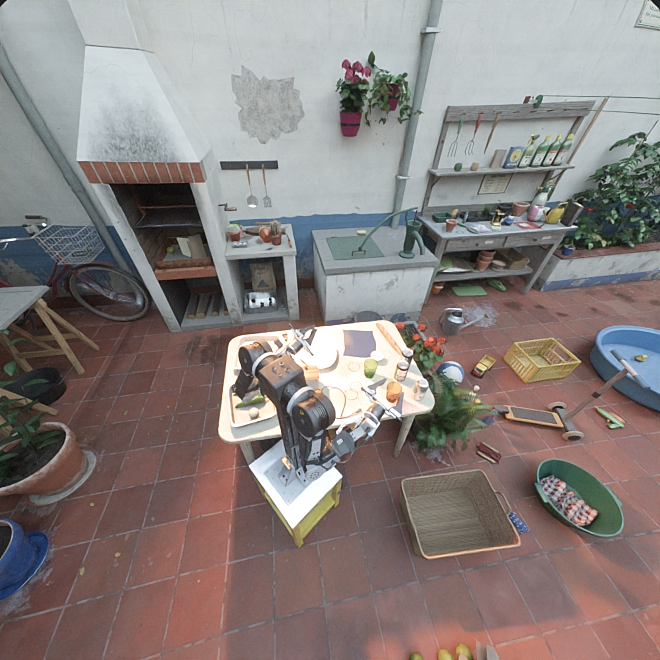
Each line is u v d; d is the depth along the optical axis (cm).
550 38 222.6
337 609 132.8
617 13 220.0
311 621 129.9
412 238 234.6
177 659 122.3
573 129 267.3
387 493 169.9
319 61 205.1
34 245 255.3
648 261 338.0
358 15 194.2
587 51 232.8
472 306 316.0
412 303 275.7
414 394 135.0
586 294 337.1
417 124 235.6
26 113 192.6
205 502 164.9
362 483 174.0
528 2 206.8
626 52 238.3
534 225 280.7
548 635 129.6
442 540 152.1
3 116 198.8
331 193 268.4
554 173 296.5
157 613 131.9
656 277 360.5
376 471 179.5
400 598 136.0
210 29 186.7
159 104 174.4
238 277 287.5
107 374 235.3
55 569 143.8
